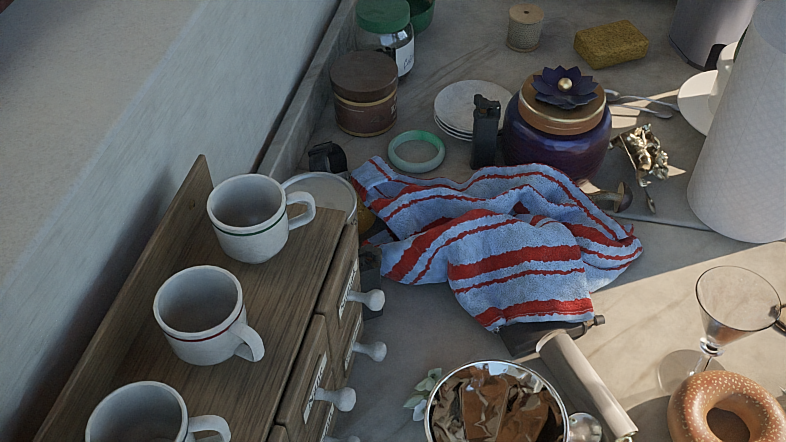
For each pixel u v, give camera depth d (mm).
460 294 757
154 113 615
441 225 756
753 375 725
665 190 891
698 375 688
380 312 775
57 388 539
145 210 625
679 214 865
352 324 696
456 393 571
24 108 587
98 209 555
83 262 546
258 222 631
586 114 821
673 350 745
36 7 682
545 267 752
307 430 578
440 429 576
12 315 477
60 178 534
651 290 794
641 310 778
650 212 868
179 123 661
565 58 1066
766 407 664
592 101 835
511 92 1017
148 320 577
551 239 758
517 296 755
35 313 500
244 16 764
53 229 509
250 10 777
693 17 1015
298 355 562
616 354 743
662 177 879
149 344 563
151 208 634
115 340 538
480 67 1055
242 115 798
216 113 733
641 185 867
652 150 897
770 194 781
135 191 604
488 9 1151
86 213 540
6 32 657
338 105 940
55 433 481
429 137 946
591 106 830
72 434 502
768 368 730
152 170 626
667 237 843
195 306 565
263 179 602
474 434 604
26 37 651
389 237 840
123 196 587
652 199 871
